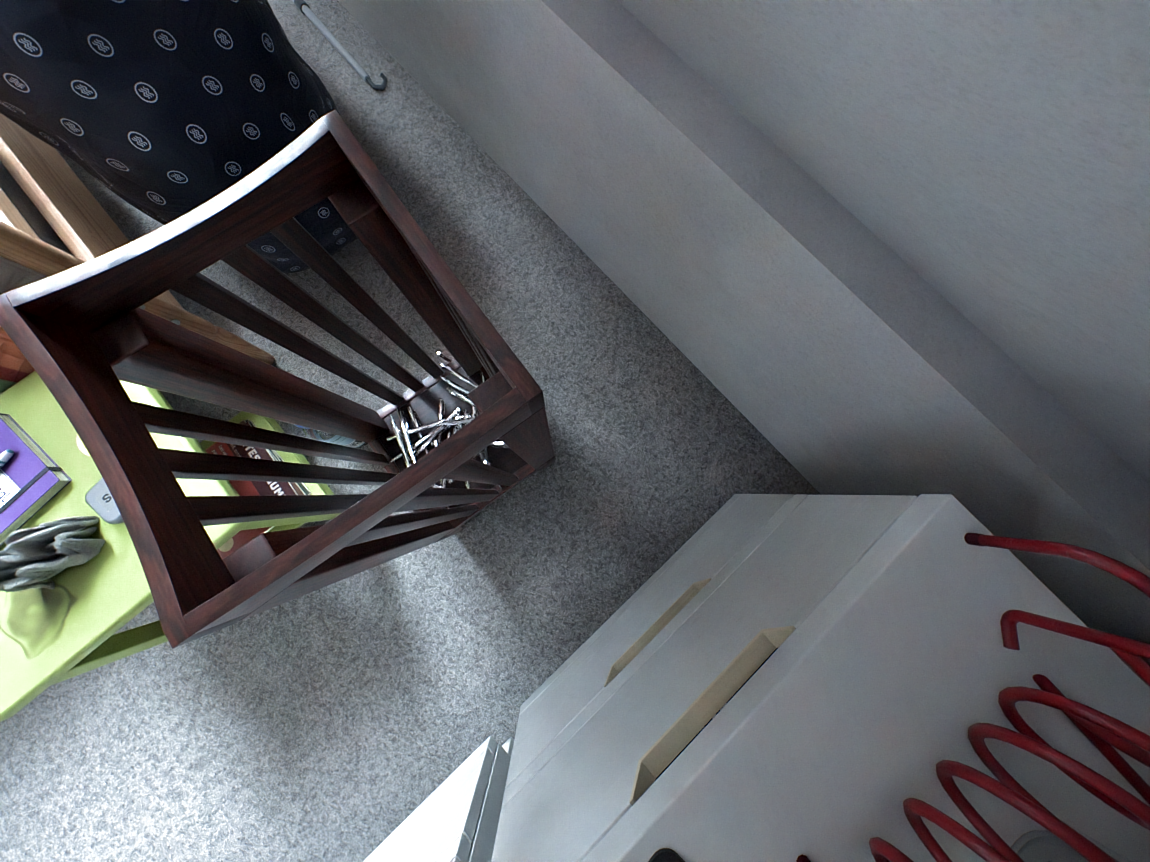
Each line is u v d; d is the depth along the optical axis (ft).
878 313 1.639
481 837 1.708
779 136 1.633
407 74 3.537
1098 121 0.547
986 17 0.551
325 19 3.614
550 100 2.302
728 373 2.840
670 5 1.409
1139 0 0.411
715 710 1.234
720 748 1.028
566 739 1.640
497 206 3.340
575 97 2.127
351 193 1.147
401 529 1.348
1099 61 0.486
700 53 1.568
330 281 1.401
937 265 1.427
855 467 2.446
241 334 3.103
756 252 1.898
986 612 1.098
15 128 2.312
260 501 1.225
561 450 3.010
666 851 0.977
